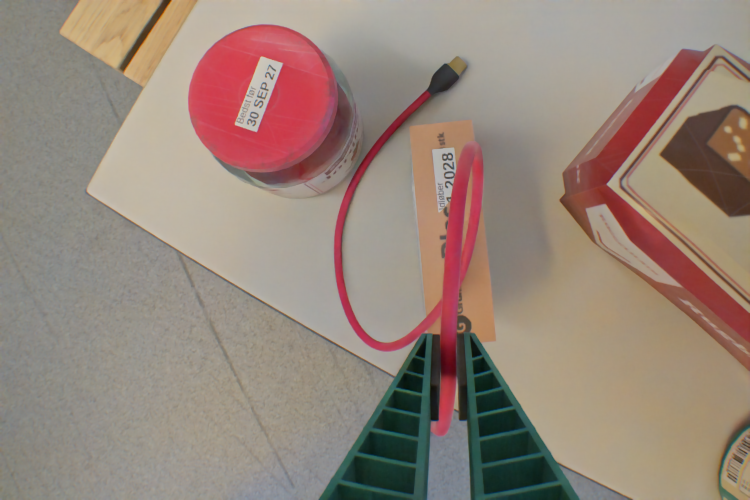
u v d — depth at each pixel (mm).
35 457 1078
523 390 342
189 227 365
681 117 269
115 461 1070
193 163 369
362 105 368
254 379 1075
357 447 122
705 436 331
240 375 1078
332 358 1072
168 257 1112
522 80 364
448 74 356
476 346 172
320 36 375
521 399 341
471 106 364
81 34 696
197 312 1096
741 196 255
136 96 1154
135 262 1114
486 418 133
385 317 352
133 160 372
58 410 1087
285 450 1056
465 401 151
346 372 1068
